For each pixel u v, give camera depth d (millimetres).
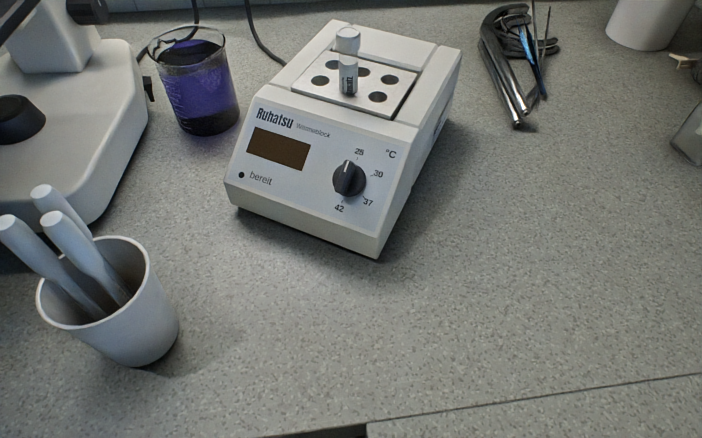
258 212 395
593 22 655
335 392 308
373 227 346
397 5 679
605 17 665
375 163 351
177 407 300
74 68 458
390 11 666
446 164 456
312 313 347
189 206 414
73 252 225
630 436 293
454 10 671
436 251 386
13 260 373
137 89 463
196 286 360
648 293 362
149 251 381
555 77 561
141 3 647
